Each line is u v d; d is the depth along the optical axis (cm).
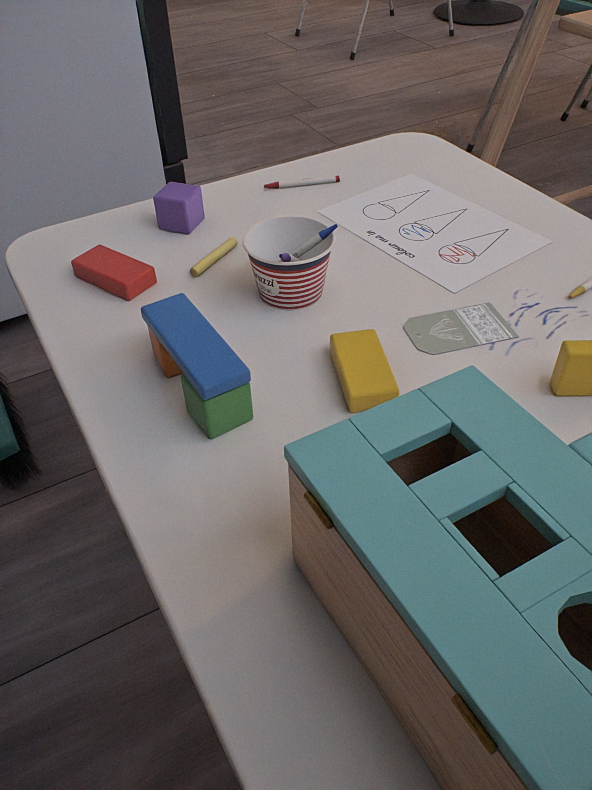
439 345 58.2
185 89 250.6
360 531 31.9
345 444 36.0
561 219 73.6
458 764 29.9
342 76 255.9
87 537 105.1
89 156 126.7
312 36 294.5
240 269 68.2
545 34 109.9
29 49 111.5
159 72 124.1
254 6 334.1
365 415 37.6
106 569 100.8
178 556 43.6
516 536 41.5
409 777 33.7
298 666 38.0
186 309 54.4
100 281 65.4
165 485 47.9
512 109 117.5
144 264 65.7
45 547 104.0
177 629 39.9
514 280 65.3
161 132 132.1
